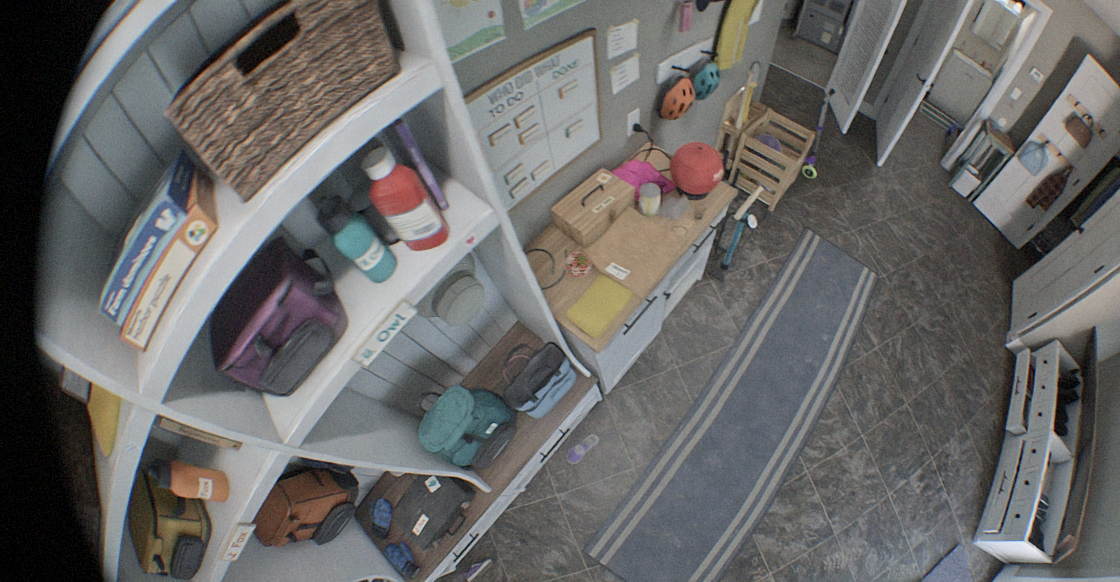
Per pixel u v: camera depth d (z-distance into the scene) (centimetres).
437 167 69.2
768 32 193.3
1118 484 75.9
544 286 127.9
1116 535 57.3
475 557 145.9
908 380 197.7
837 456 177.3
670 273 147.7
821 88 343.8
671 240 138.1
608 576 147.5
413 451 94.5
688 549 155.1
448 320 96.2
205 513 28.2
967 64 291.9
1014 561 125.0
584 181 142.6
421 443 95.4
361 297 54.6
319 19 21.4
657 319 177.4
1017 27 223.3
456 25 59.7
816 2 352.5
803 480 171.7
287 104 24.3
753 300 219.2
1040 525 118.9
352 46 27.2
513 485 138.0
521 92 87.1
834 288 225.3
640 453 177.4
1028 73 169.1
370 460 66.7
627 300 125.5
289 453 42.4
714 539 157.5
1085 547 76.1
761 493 168.5
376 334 52.4
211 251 22.6
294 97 24.6
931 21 199.1
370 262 51.1
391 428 94.1
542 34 80.5
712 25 141.1
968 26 276.6
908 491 165.8
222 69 14.5
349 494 87.6
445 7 54.4
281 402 44.0
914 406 189.9
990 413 185.6
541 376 142.1
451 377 135.8
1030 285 208.0
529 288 93.2
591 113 117.2
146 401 14.1
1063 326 158.1
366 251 49.0
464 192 65.8
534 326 138.7
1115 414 103.9
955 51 307.0
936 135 331.1
